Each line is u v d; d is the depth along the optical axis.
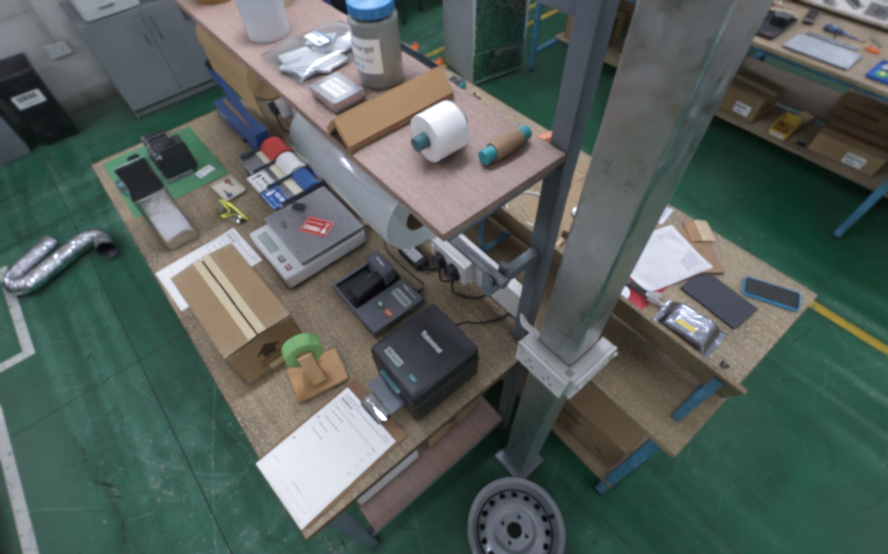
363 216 1.108
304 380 1.284
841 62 2.188
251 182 1.677
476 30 3.272
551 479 1.928
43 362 2.355
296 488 1.135
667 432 1.240
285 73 0.955
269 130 1.995
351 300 1.406
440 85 0.853
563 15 4.231
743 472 1.912
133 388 2.249
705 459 1.947
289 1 1.134
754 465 1.925
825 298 2.377
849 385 2.106
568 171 0.820
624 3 3.592
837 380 2.122
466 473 1.956
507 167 0.758
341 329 1.400
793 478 1.890
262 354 1.260
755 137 3.131
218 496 1.945
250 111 2.084
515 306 1.251
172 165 1.785
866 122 2.839
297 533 1.851
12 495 1.983
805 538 1.766
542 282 1.113
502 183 0.736
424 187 0.739
